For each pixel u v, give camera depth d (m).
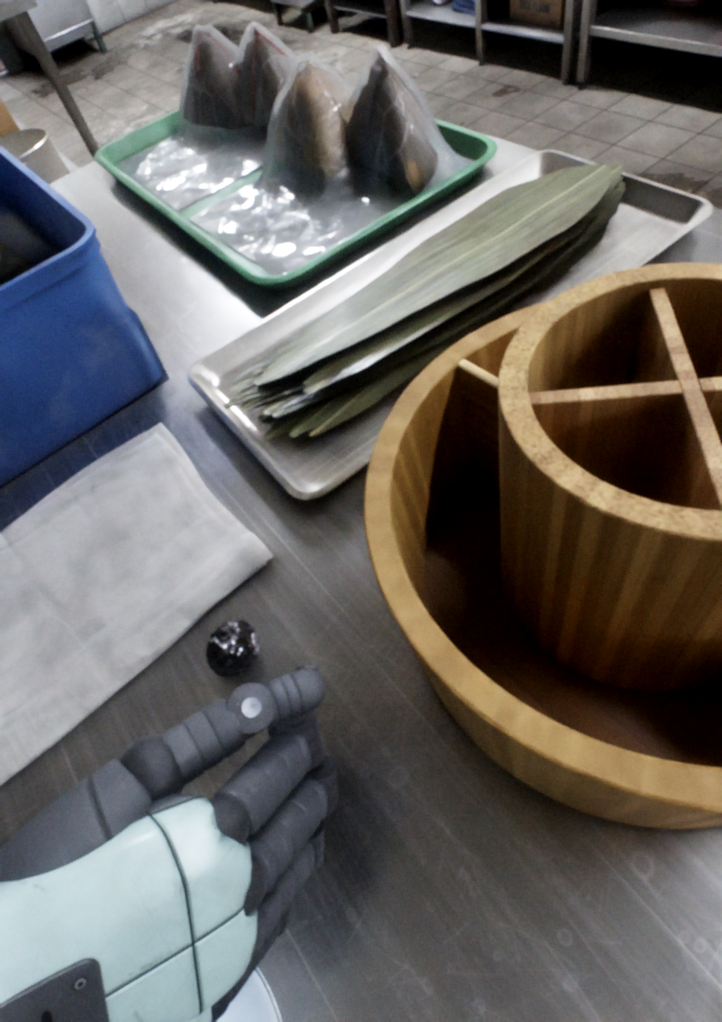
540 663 0.277
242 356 0.497
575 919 0.247
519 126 2.342
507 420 0.195
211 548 0.386
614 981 0.234
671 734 0.250
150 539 0.403
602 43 2.644
